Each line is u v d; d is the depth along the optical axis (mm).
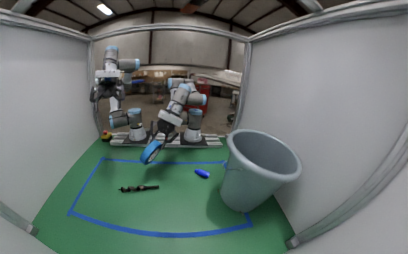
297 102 308
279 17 2895
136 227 297
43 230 133
